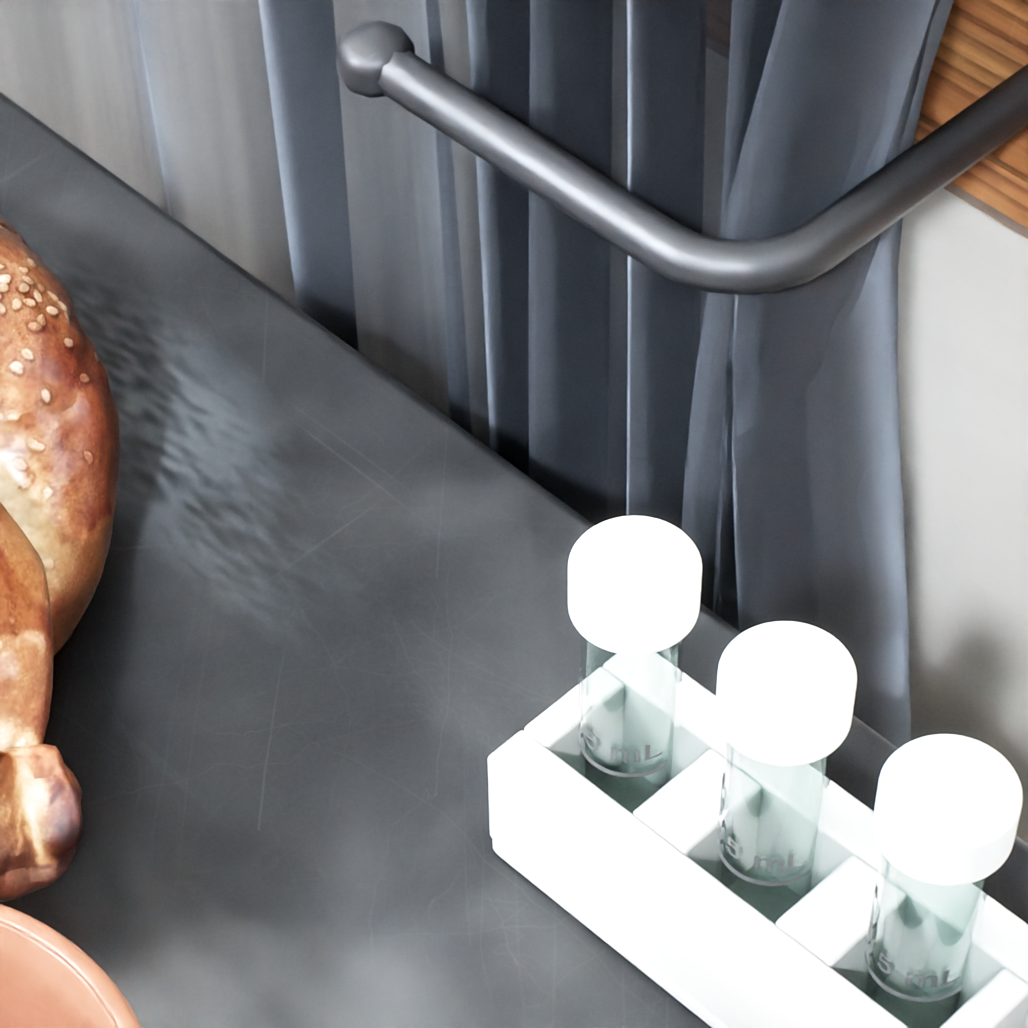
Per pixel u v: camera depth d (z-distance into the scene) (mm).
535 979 519
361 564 585
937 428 664
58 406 555
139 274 645
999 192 581
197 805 549
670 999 514
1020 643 688
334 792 549
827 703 452
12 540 524
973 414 651
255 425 612
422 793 547
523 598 576
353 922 530
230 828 545
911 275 639
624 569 473
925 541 694
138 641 577
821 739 454
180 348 629
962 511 675
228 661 571
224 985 523
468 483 597
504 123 539
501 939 525
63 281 646
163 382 623
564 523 588
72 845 507
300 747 556
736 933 486
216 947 528
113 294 642
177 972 526
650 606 467
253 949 527
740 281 513
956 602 699
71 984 421
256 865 539
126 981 525
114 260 649
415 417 610
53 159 673
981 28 551
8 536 524
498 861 536
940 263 629
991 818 435
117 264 648
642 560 474
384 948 525
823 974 479
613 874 502
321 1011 518
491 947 524
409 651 570
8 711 513
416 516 592
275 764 554
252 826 545
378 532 590
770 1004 485
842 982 478
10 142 678
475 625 573
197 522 596
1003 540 669
